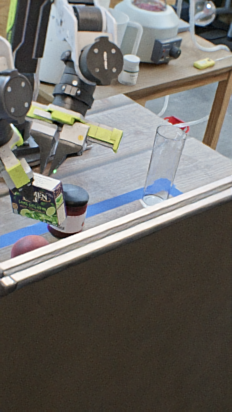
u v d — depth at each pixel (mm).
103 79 1337
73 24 1354
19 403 575
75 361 600
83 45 1365
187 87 2712
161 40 2612
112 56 1343
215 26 5506
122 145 1935
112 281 581
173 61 2724
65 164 1816
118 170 1838
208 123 2957
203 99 4533
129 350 648
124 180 1808
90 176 1795
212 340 745
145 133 2005
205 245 650
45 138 1382
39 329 548
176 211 618
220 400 834
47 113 1388
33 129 1384
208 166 1930
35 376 573
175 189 1817
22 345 542
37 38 1653
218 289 702
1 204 1645
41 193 1336
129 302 612
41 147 1384
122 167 1852
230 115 4432
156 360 689
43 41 1660
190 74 2664
